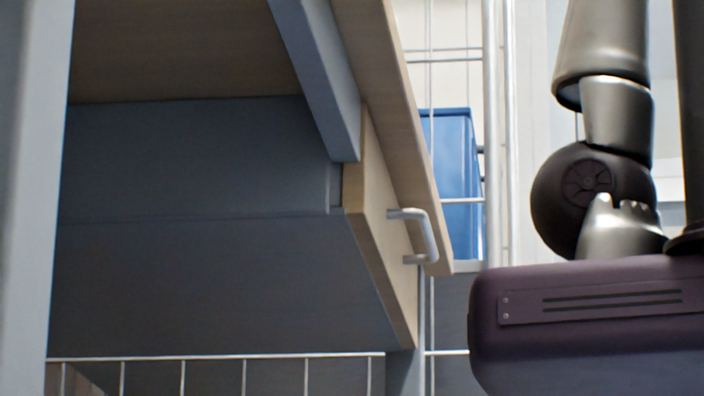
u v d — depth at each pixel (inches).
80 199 51.12
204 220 50.89
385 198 56.33
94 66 49.58
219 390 98.91
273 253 54.11
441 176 77.46
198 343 66.03
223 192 50.53
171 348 66.90
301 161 50.53
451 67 114.26
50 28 18.83
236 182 50.59
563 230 54.38
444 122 78.41
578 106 58.77
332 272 56.13
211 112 51.55
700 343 46.44
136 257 54.75
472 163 78.63
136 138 51.59
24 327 17.57
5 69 17.96
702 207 47.57
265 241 52.87
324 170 50.32
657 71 216.63
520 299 48.19
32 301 17.88
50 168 18.68
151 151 51.36
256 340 65.41
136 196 50.89
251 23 46.56
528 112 111.64
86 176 51.37
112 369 93.96
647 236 53.01
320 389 98.24
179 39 47.65
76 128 52.01
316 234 52.09
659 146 216.08
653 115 56.18
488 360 48.42
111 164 51.40
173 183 50.87
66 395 101.08
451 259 70.01
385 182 56.50
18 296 17.41
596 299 47.48
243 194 50.42
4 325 16.98
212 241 52.94
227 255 54.39
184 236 52.47
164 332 64.39
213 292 58.74
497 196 74.68
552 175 54.68
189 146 51.24
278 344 66.00
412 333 64.78
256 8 45.62
